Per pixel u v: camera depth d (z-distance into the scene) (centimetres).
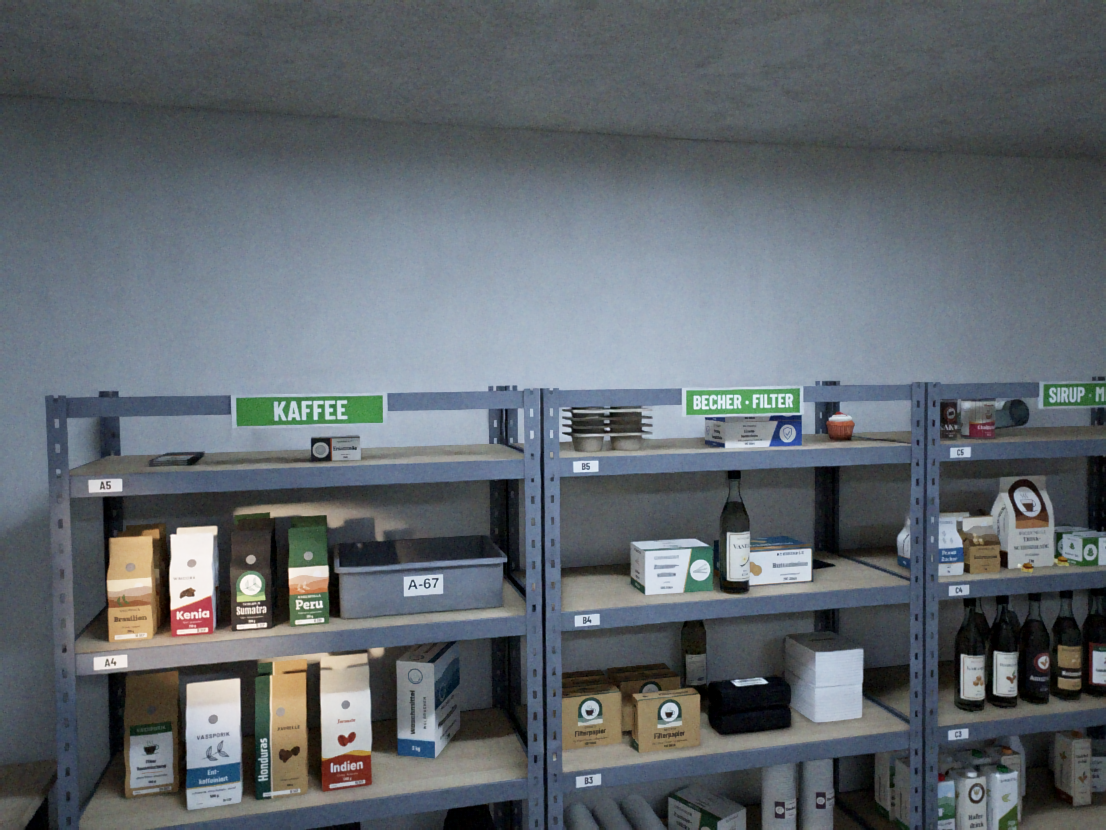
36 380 212.0
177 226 218.1
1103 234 287.7
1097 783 272.2
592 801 252.8
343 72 191.8
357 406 186.9
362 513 232.7
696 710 216.5
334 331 228.7
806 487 265.4
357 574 196.7
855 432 268.6
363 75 193.7
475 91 205.2
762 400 210.6
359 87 201.8
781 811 230.8
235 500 224.5
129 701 195.5
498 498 240.7
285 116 223.2
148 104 214.1
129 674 220.3
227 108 217.4
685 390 205.6
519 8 158.9
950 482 277.9
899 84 204.5
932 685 226.0
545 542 198.5
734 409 208.9
